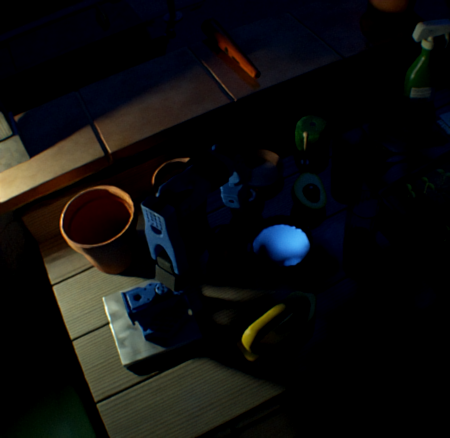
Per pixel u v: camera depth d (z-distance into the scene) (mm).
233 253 957
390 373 1431
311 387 1434
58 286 1000
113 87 1126
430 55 1094
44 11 3338
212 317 932
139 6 3215
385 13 1189
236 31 1209
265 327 821
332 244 998
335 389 1423
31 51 1367
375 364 1453
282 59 1127
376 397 1647
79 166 991
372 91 1220
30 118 1094
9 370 1400
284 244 1007
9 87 1311
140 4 3230
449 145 1123
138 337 906
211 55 1159
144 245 1039
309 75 1103
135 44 1387
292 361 868
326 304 925
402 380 1670
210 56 1157
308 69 1099
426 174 1028
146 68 1155
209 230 1046
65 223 940
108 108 1084
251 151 1128
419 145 1130
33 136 1058
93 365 896
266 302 940
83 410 1185
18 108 1321
